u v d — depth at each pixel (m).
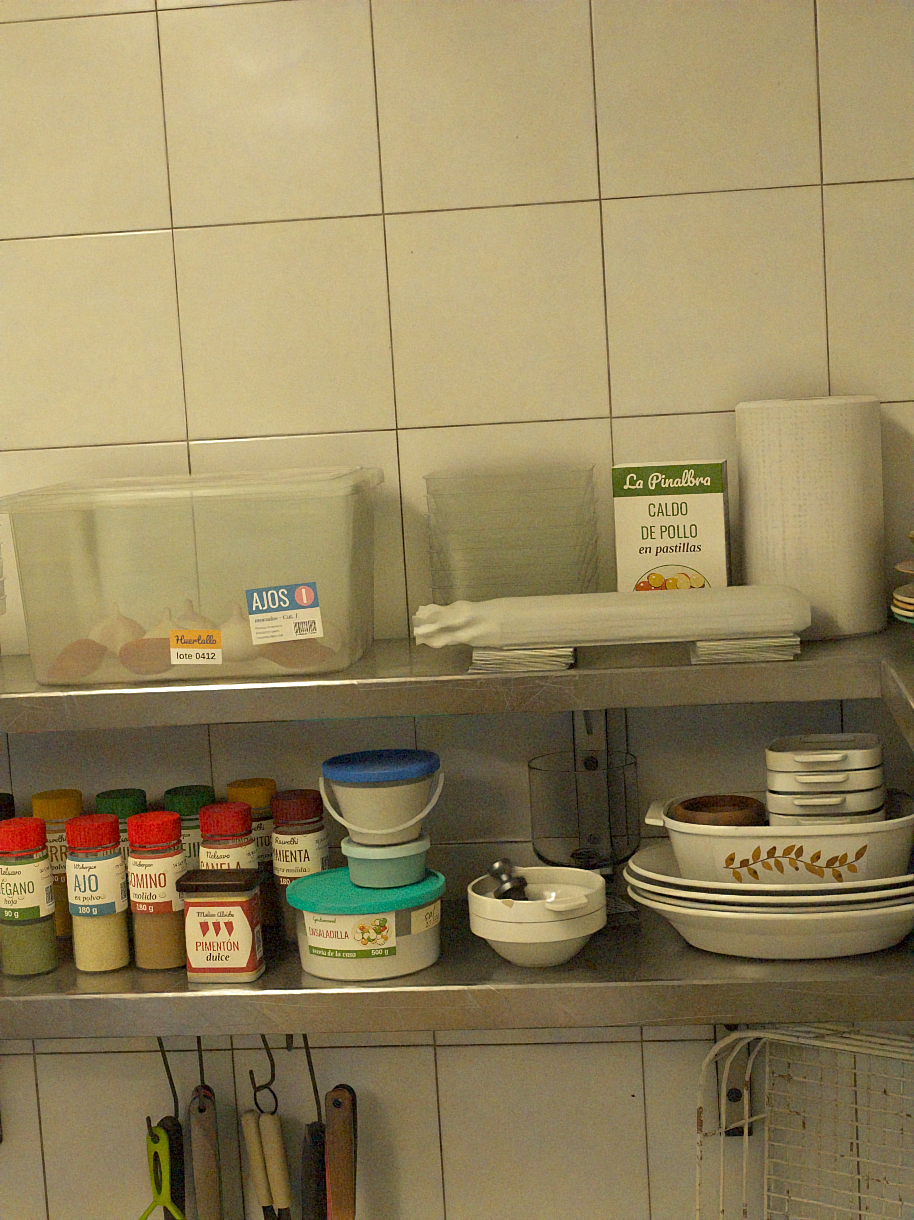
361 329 1.960
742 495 1.848
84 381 1.996
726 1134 1.999
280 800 1.877
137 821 1.817
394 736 2.005
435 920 1.794
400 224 1.944
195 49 1.945
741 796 1.834
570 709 1.729
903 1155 2.000
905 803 1.816
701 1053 2.010
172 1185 2.030
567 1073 2.027
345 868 1.875
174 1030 1.769
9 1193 2.106
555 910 1.724
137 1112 2.080
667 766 1.979
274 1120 2.004
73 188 1.974
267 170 1.952
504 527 1.968
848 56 1.882
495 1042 2.031
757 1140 2.014
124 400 1.994
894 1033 1.907
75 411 2.000
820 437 1.790
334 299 1.960
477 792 2.002
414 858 1.799
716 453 1.938
